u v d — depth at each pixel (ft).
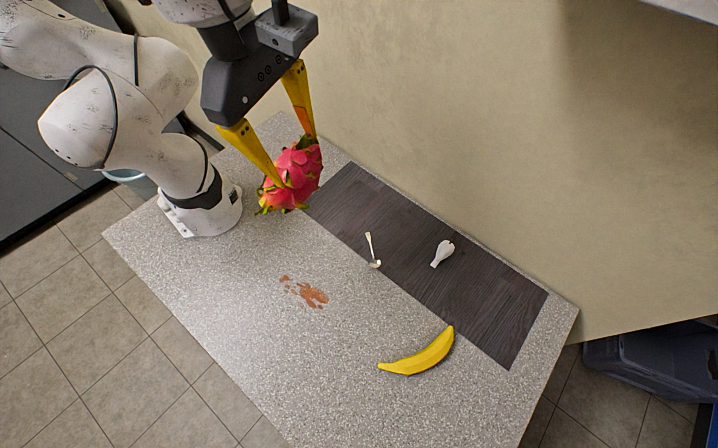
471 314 2.171
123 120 1.392
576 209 1.749
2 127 3.849
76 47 1.386
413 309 2.180
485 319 2.157
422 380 1.956
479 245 2.456
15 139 4.024
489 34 1.423
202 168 1.963
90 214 5.200
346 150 2.942
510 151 1.773
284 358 1.989
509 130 1.687
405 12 1.616
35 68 1.375
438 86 1.791
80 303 4.463
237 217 2.466
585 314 2.307
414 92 1.936
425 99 1.917
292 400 1.874
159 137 1.607
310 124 1.290
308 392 1.898
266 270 2.283
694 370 4.010
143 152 1.536
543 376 1.995
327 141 3.061
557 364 4.300
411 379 1.956
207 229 2.341
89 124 1.307
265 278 2.252
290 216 2.523
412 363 1.906
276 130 3.003
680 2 0.678
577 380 4.208
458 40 1.534
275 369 1.955
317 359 1.994
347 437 1.792
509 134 1.703
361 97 2.291
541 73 1.392
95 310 4.423
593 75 1.270
